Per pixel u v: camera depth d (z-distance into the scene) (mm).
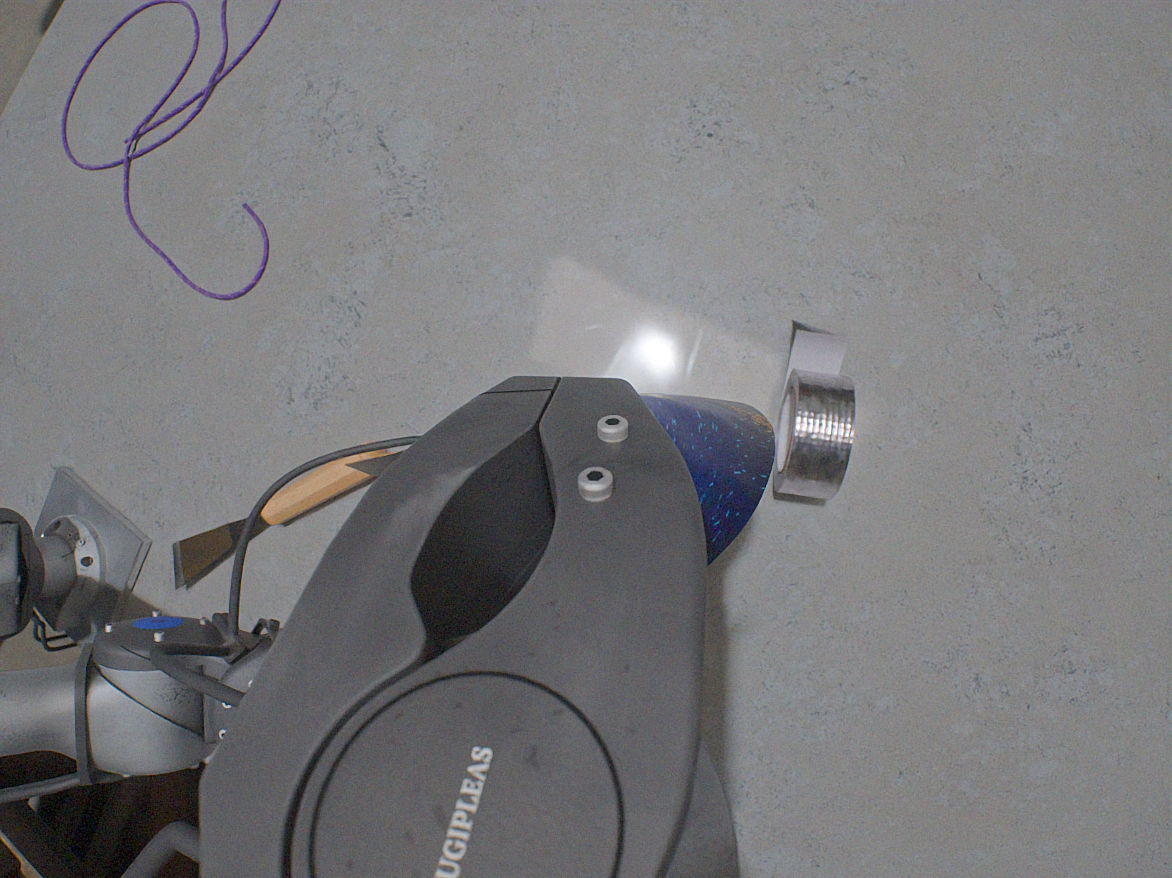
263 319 587
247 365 586
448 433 125
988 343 471
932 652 461
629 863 61
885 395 483
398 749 73
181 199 619
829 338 444
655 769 69
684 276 518
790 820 468
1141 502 440
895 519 474
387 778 70
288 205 592
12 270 663
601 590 88
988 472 464
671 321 517
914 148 493
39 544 540
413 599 90
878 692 465
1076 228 464
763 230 510
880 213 494
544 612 86
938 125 490
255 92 613
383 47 589
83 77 669
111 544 586
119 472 606
